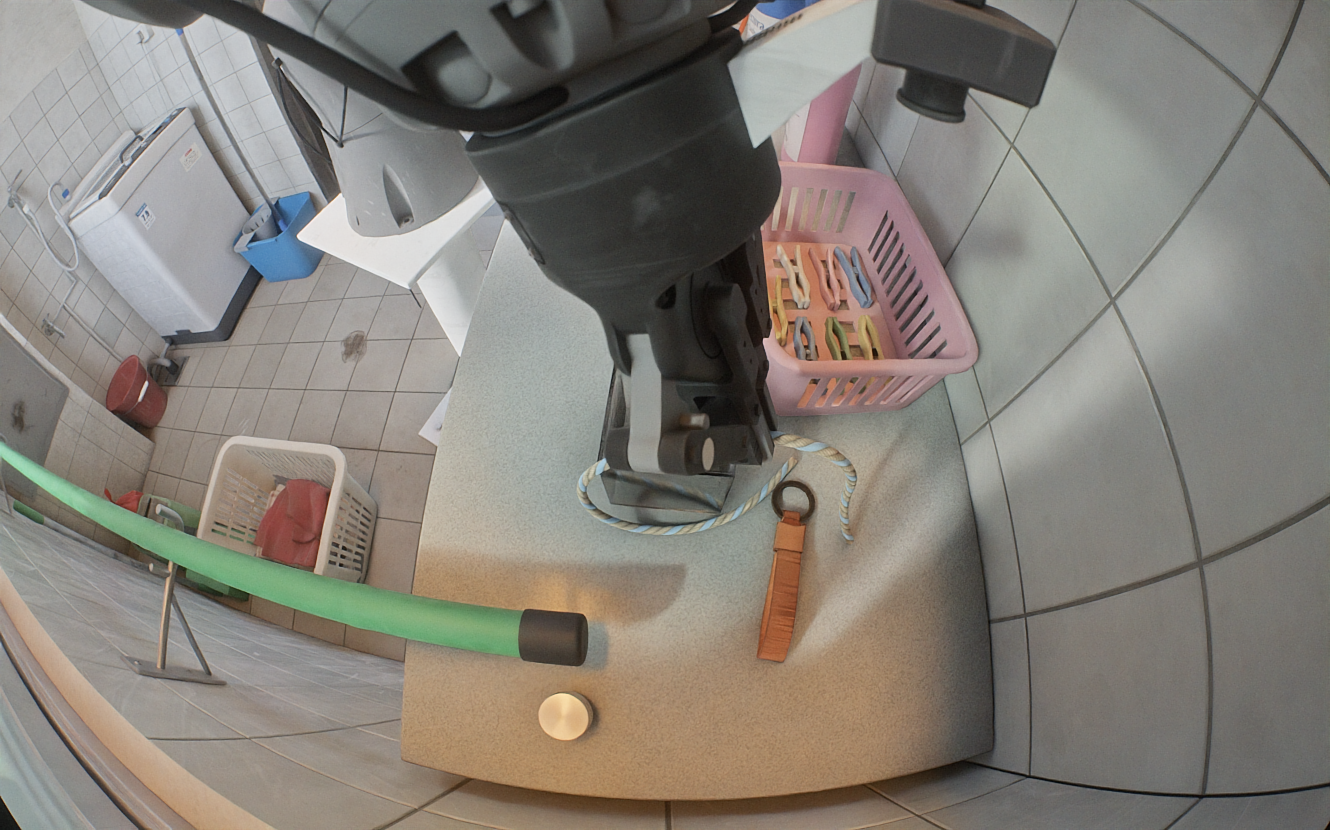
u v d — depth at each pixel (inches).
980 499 12.77
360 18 2.00
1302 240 2.30
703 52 3.28
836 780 9.30
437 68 2.57
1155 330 6.24
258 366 54.65
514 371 15.03
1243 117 2.84
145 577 27.43
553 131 3.18
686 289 5.00
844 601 11.73
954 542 12.44
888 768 9.35
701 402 7.35
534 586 11.84
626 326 4.84
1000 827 5.44
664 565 12.23
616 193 3.62
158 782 3.44
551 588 11.83
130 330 46.50
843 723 10.09
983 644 10.88
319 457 38.77
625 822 8.74
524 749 9.66
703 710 10.38
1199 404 5.10
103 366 40.43
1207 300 4.78
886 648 11.05
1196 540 4.86
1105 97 6.31
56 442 25.74
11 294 17.80
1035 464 10.29
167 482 44.54
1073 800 5.16
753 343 7.11
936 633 11.16
